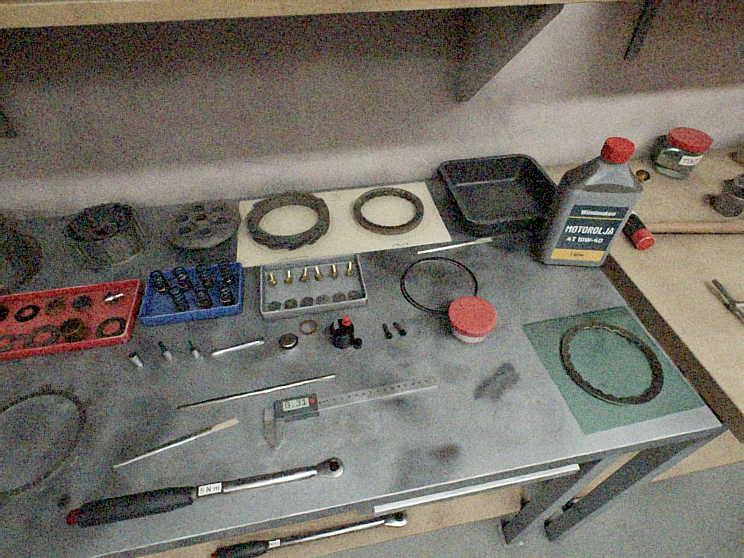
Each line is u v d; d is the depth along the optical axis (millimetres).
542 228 735
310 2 413
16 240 699
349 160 864
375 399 567
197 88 708
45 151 735
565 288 710
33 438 526
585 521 1065
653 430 541
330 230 806
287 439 529
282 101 751
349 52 713
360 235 797
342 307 666
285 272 725
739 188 851
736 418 570
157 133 749
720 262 758
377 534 1049
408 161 893
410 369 600
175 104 720
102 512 448
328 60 716
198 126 754
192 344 592
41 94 670
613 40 787
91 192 806
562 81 827
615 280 767
